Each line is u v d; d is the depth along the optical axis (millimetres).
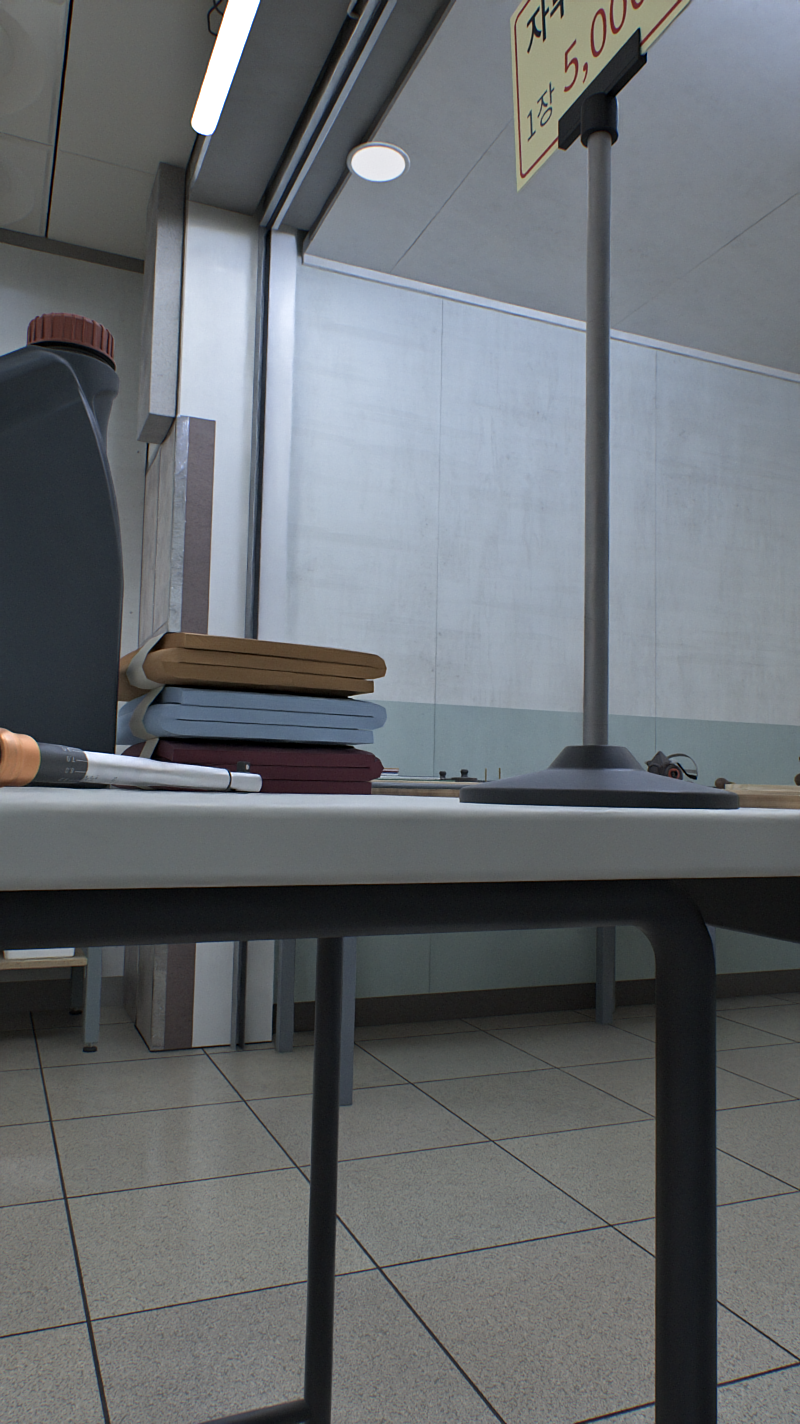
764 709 3850
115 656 727
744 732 3803
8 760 445
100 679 719
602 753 381
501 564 3425
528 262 3212
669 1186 391
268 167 2796
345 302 3255
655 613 3675
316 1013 898
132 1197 1788
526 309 3512
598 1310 1431
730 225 2979
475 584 3379
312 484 3167
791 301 3426
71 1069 2579
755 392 3938
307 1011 3044
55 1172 1895
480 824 284
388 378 3299
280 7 2222
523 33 475
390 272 3295
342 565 3190
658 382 3748
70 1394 1207
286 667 727
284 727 723
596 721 392
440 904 351
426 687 3280
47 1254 1564
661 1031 400
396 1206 1774
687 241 3070
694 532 3770
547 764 3446
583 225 2996
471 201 2887
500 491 3442
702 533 3785
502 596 3418
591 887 378
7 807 235
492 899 360
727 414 3873
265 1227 1677
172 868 249
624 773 370
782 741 3876
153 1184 1847
